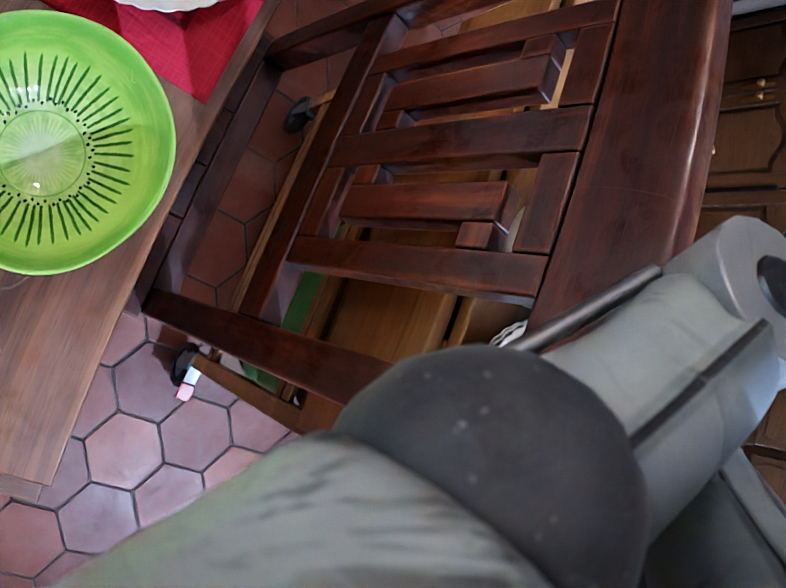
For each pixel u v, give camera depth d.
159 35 0.380
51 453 0.354
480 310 0.523
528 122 0.353
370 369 0.346
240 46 0.425
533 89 0.365
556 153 0.327
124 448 1.065
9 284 0.332
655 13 0.319
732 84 2.161
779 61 2.025
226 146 0.702
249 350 0.446
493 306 0.534
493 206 0.344
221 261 1.180
